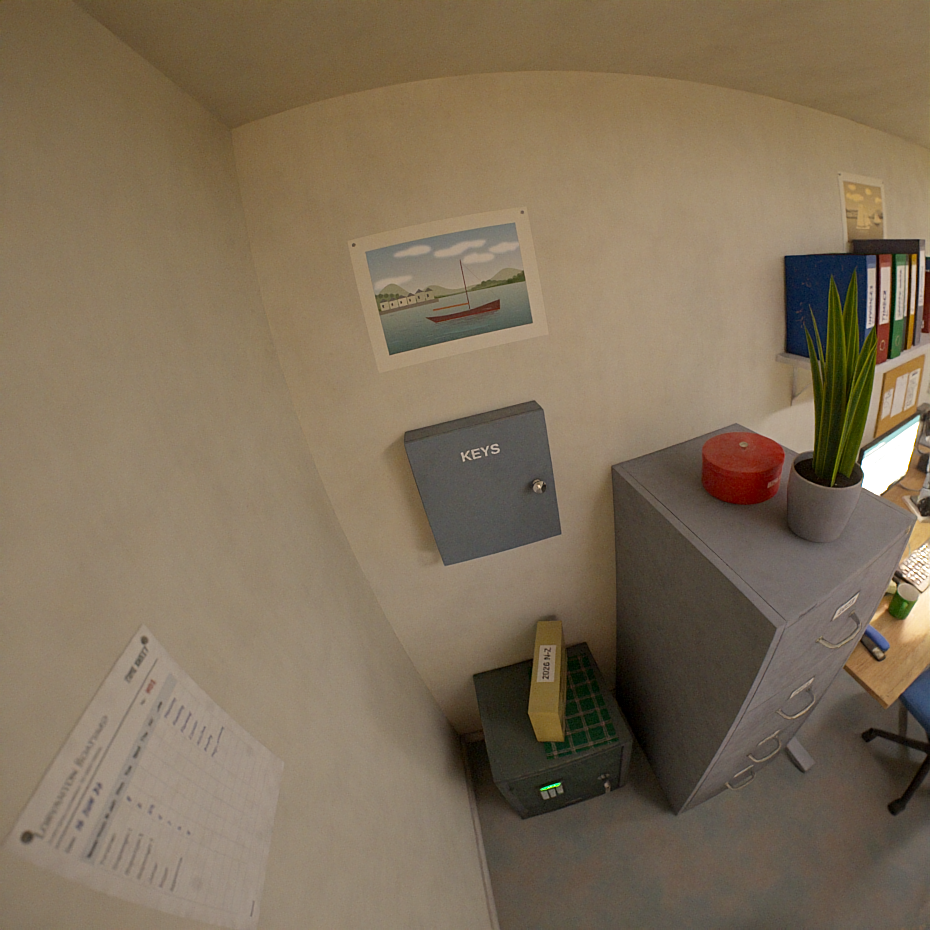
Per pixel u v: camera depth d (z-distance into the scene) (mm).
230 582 404
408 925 319
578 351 903
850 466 520
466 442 831
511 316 845
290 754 354
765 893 501
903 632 677
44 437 187
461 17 455
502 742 906
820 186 907
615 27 517
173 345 399
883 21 337
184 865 133
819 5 354
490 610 1093
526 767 816
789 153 854
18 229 163
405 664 1029
